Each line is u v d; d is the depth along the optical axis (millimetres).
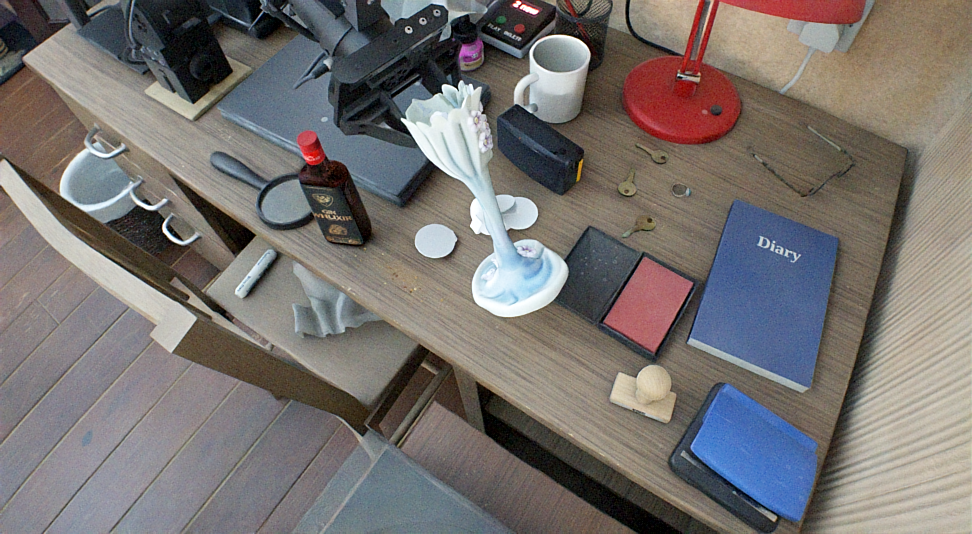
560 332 600
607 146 751
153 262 797
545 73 702
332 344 908
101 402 1286
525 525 656
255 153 755
